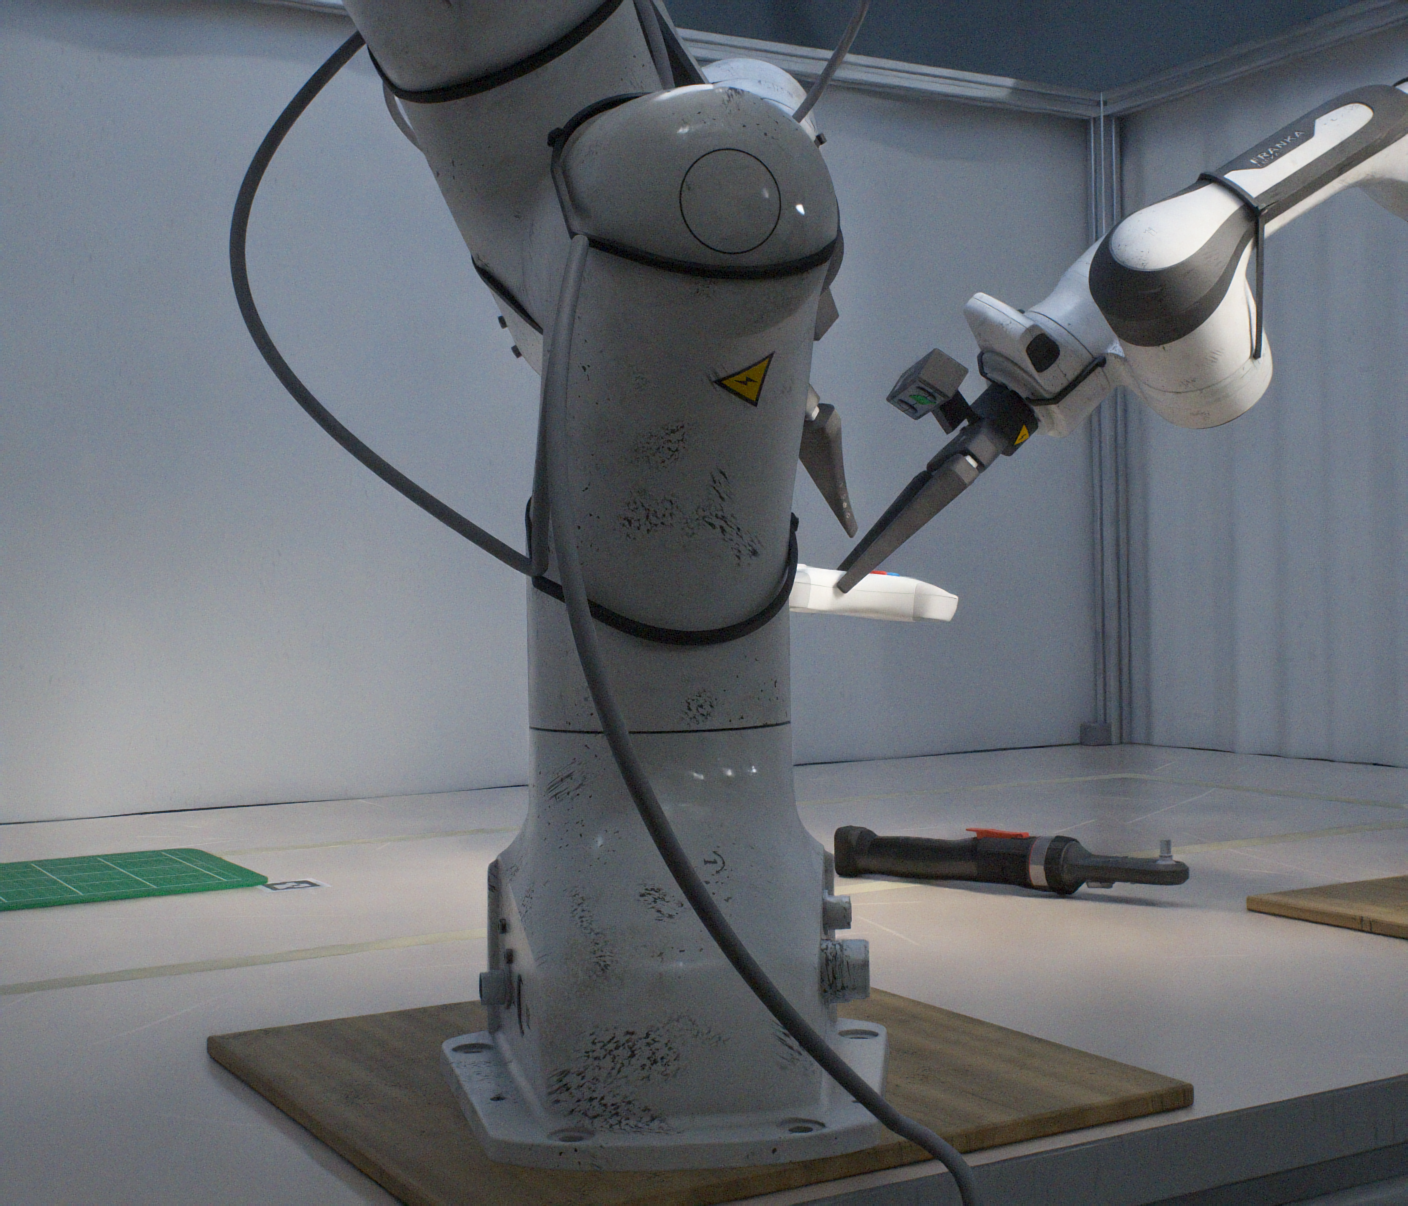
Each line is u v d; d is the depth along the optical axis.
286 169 1.884
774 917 0.697
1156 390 1.348
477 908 1.231
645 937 0.681
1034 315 1.400
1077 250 2.401
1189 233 1.264
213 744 1.854
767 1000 0.583
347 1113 0.717
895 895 1.252
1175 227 1.268
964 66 3.528
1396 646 2.037
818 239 0.689
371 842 1.567
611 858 0.713
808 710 2.204
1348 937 1.078
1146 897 1.226
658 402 0.710
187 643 1.843
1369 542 2.084
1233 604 2.238
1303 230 2.147
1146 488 2.372
